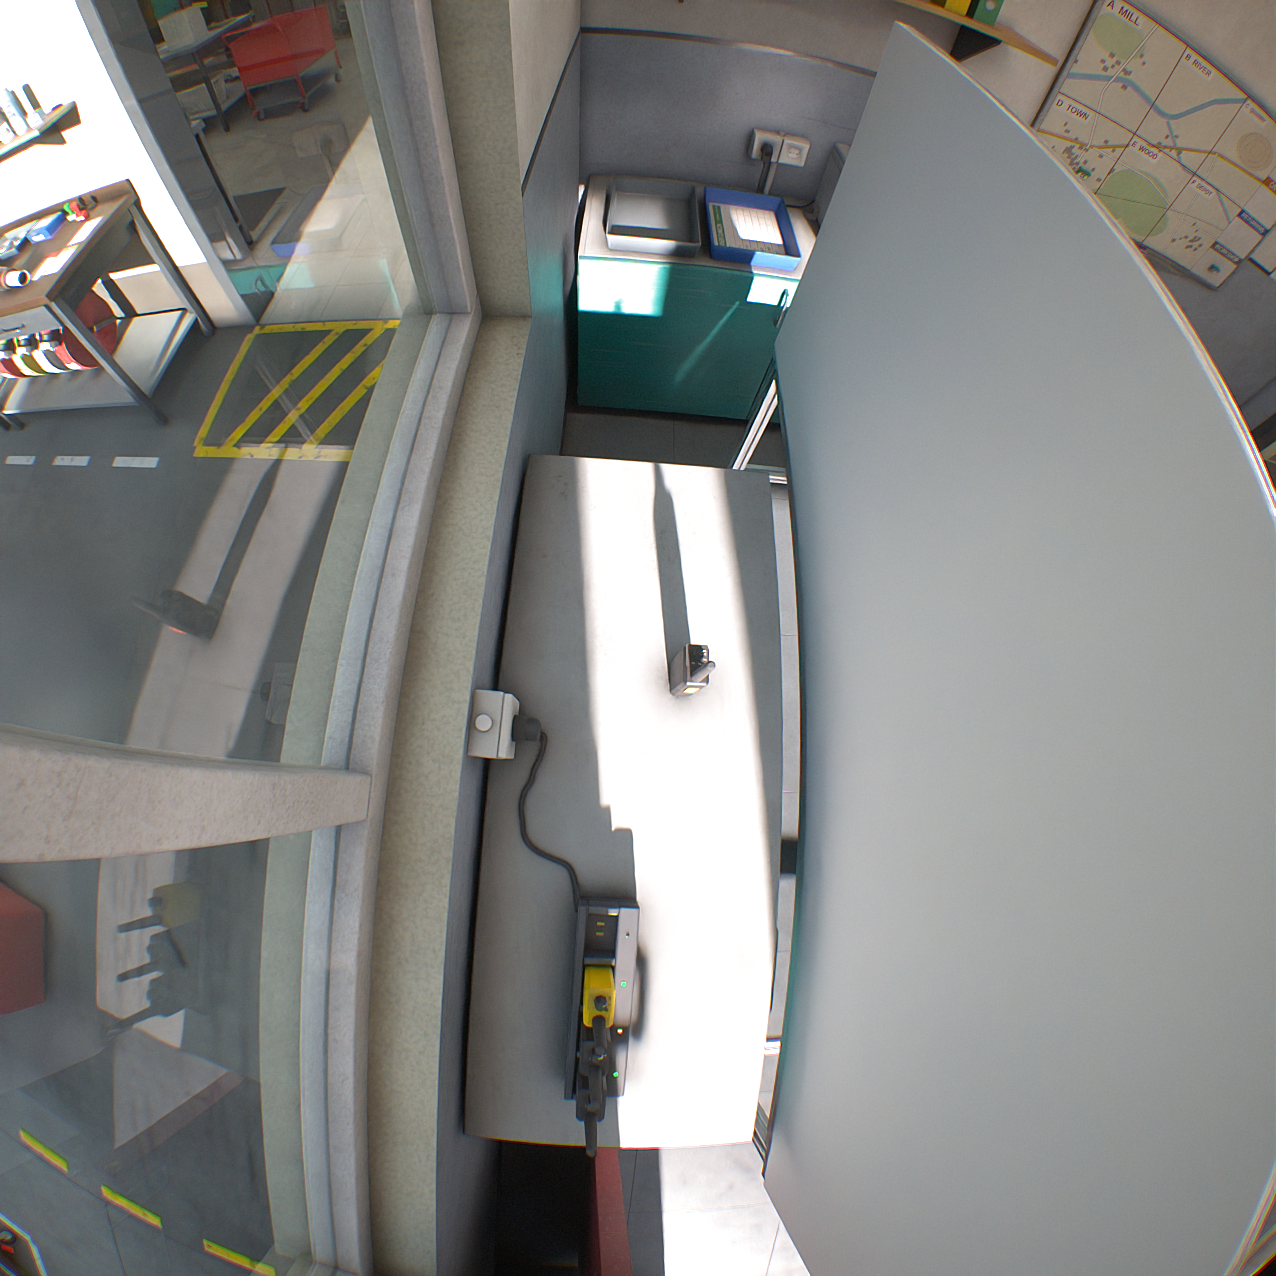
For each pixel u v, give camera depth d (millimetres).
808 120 1287
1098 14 669
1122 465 282
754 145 1358
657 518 931
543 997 607
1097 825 255
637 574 888
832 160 1313
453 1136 472
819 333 915
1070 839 276
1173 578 232
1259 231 960
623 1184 893
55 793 155
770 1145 526
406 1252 293
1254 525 171
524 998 605
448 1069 488
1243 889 125
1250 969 97
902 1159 272
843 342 809
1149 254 1293
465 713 644
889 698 598
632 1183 895
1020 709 369
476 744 648
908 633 576
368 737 575
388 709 607
